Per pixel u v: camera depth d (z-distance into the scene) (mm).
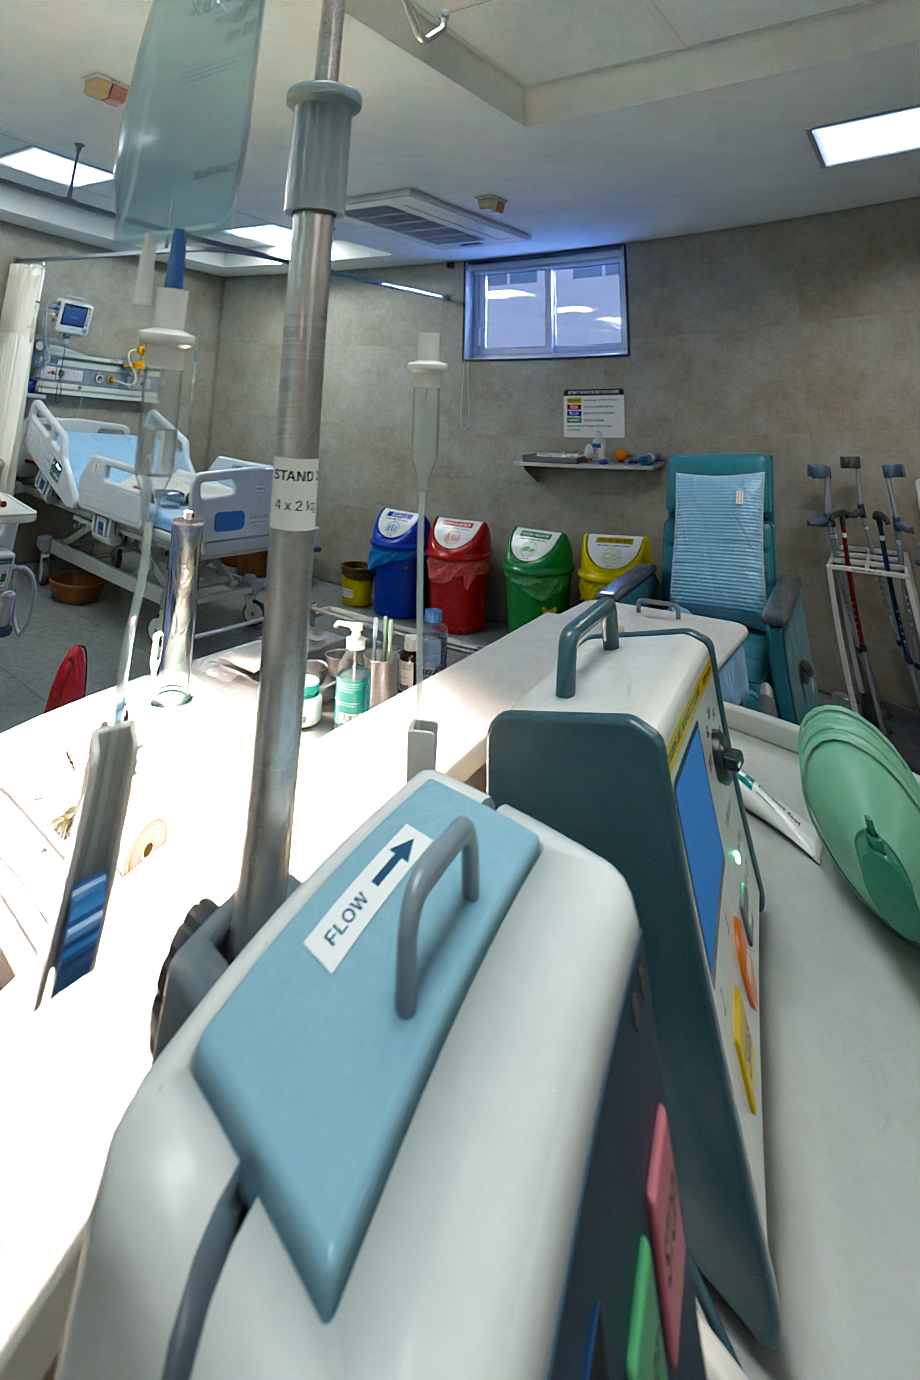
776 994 619
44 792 825
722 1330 448
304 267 407
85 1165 447
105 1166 203
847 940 673
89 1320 192
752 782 812
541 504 3977
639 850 539
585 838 560
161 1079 211
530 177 3103
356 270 5535
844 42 1975
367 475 4747
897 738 2520
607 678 689
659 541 3499
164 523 3288
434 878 238
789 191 3287
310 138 435
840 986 635
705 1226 479
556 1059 218
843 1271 497
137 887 589
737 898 615
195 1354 185
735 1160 477
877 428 3112
